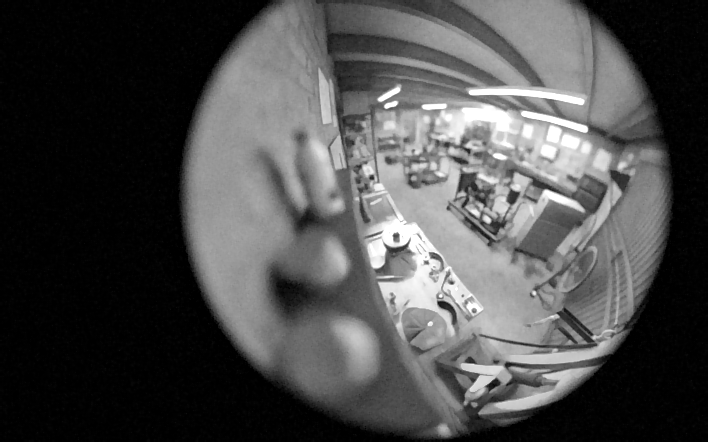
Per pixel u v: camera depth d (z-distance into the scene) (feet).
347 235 0.636
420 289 2.334
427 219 8.148
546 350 1.622
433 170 14.353
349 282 0.427
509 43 1.775
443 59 3.078
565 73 1.897
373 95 8.424
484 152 15.757
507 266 5.325
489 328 3.113
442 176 12.379
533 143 10.199
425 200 9.896
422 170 14.894
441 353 2.517
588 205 5.983
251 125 0.261
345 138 7.431
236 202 0.195
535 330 2.625
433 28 1.766
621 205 2.588
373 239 3.326
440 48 2.691
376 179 6.267
